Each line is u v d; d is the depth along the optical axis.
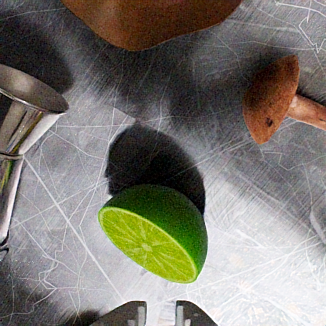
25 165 0.282
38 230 0.289
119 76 0.260
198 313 0.174
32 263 0.294
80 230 0.283
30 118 0.236
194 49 0.249
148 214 0.226
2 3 0.265
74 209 0.281
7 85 0.262
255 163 0.254
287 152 0.250
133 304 0.181
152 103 0.259
